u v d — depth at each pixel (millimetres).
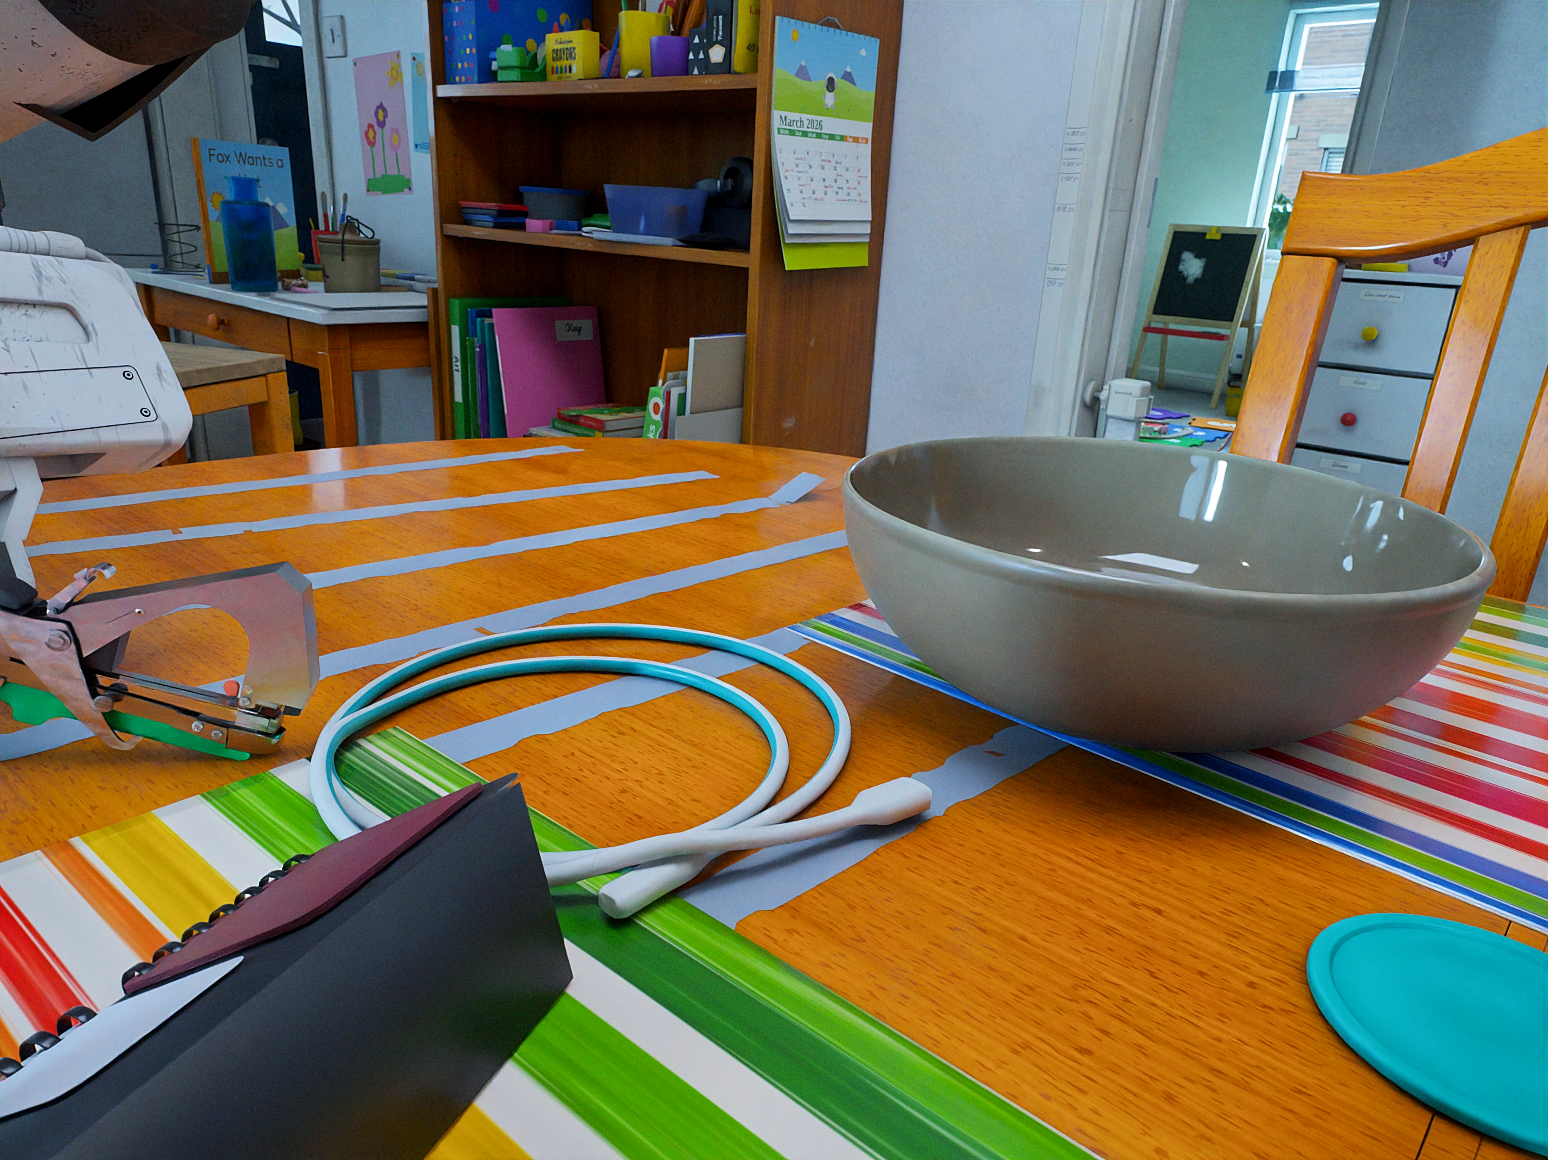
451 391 2045
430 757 377
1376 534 477
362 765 369
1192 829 361
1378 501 479
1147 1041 266
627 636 489
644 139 1936
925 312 1644
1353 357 2504
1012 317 1550
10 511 364
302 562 564
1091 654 351
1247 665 341
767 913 305
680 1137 230
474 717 409
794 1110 238
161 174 3306
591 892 308
